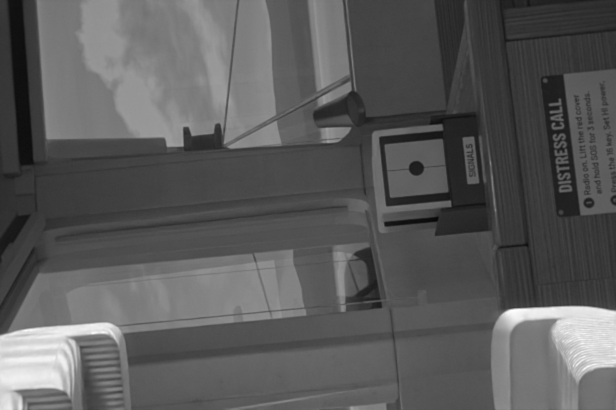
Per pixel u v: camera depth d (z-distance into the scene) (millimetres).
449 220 1919
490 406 1974
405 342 1979
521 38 1832
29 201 2762
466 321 2007
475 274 2205
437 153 1887
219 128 7185
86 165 2768
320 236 2710
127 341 2019
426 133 1891
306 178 2754
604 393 83
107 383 95
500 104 1806
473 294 2120
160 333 2020
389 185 1883
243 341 2012
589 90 1820
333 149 2760
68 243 2710
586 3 1834
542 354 94
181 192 2757
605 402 84
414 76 2775
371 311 2017
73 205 2759
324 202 2696
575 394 84
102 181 2764
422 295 2067
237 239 2710
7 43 2774
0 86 2763
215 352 1997
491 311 2010
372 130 2763
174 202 2754
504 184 1792
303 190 2751
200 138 7211
